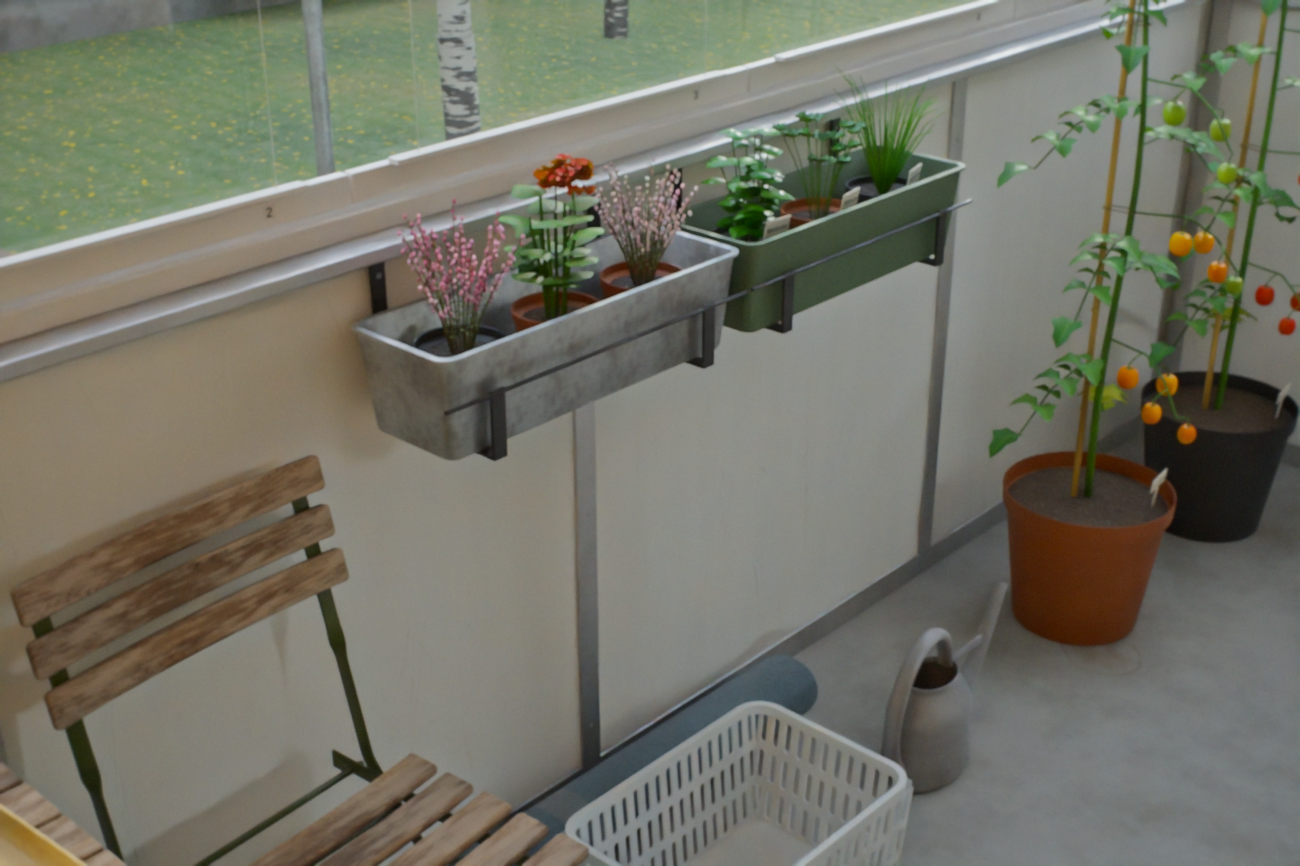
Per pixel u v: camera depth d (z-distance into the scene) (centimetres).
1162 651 308.6
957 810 266.8
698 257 230.3
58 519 184.1
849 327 290.0
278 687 215.6
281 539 197.3
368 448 215.1
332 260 197.9
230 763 213.3
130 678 183.1
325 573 201.7
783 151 261.6
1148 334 383.0
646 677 275.5
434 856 191.1
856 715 290.4
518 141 223.1
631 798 241.1
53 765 193.1
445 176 215.3
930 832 261.9
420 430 200.1
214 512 190.8
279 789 221.0
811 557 302.8
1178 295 383.8
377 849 192.4
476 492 232.4
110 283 182.2
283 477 196.9
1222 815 265.6
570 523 249.5
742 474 279.0
